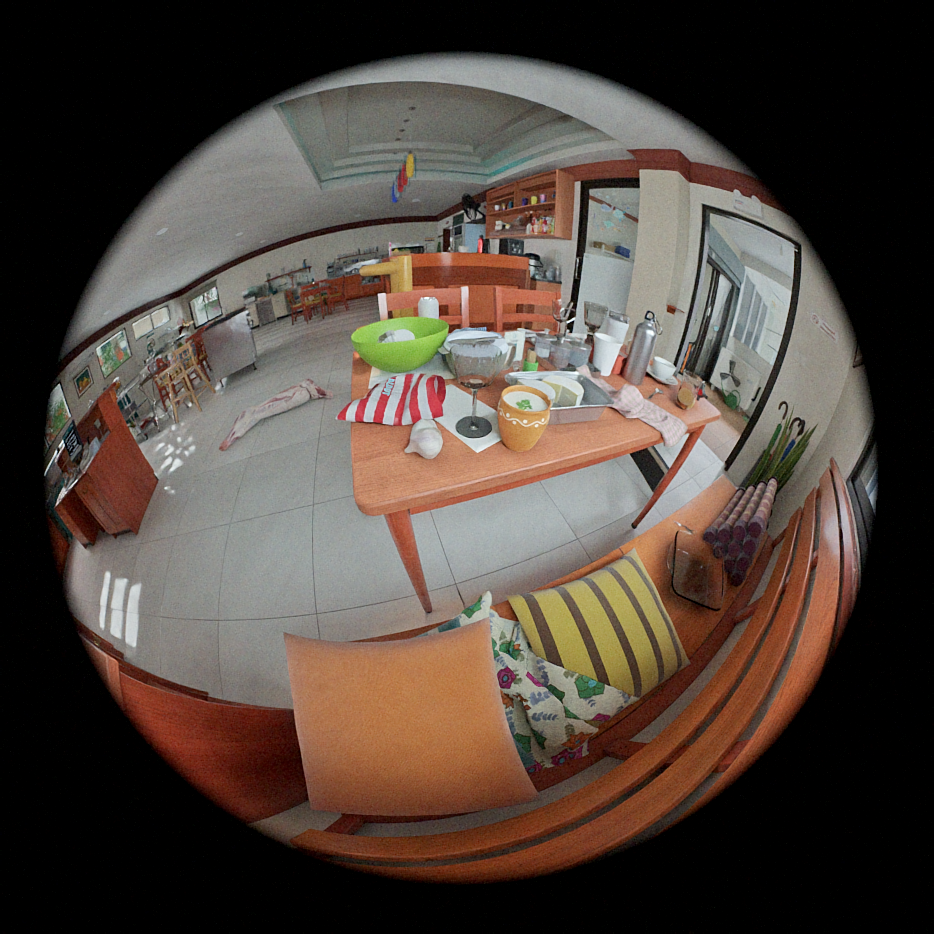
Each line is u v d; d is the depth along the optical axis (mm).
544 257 2892
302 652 306
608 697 308
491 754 207
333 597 938
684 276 1260
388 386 520
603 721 291
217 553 987
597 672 348
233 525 1130
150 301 2240
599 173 1256
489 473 412
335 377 2368
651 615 411
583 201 1759
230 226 1741
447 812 125
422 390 473
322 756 168
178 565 862
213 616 738
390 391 515
